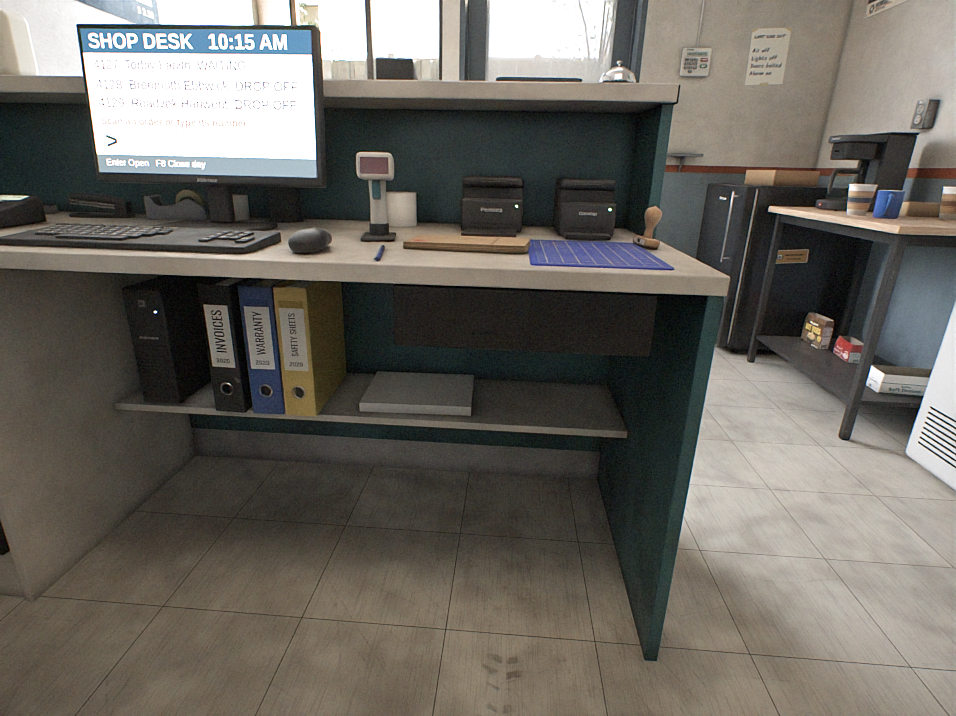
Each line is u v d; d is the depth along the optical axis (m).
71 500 1.225
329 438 1.658
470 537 1.369
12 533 1.081
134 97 1.076
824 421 2.061
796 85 2.899
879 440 1.923
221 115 1.071
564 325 0.825
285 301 1.205
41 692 0.947
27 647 1.034
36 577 1.141
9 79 1.162
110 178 1.120
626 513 1.236
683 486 0.903
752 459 1.775
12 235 0.913
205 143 1.087
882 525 1.455
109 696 0.943
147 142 1.096
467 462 1.648
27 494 1.110
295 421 1.647
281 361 1.256
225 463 1.679
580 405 1.393
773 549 1.352
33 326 1.106
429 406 1.317
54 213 1.421
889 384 1.937
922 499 1.576
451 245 0.943
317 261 0.816
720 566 1.289
